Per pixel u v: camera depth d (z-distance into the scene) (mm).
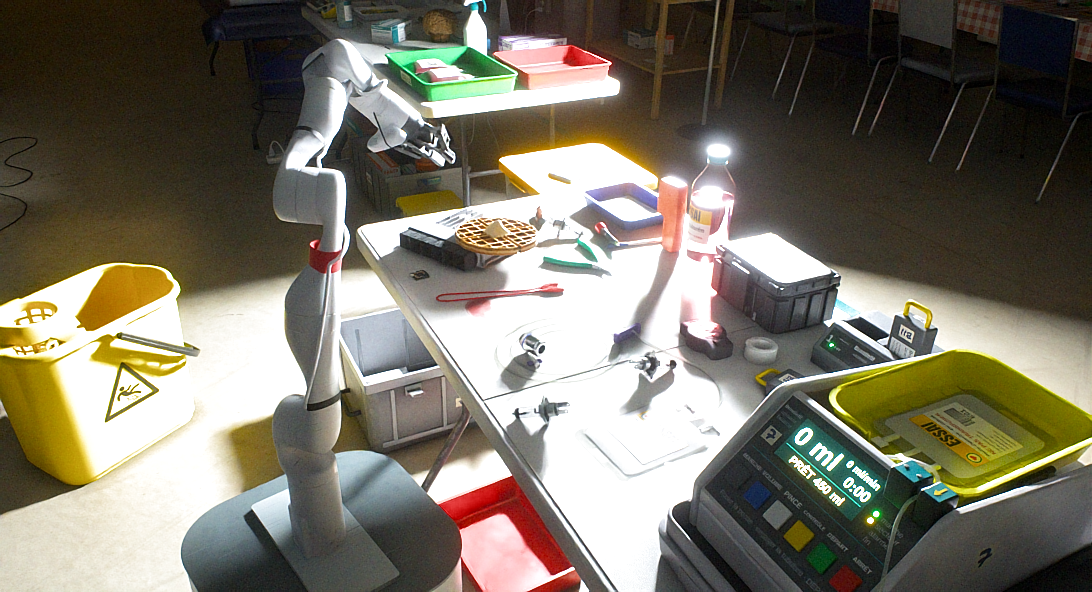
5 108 5081
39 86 5500
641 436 1251
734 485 989
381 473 1830
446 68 2977
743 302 1541
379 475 1825
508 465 1241
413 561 1615
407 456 2333
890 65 6281
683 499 1142
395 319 2553
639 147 4632
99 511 2139
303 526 1567
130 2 8029
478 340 1486
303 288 1383
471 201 3933
